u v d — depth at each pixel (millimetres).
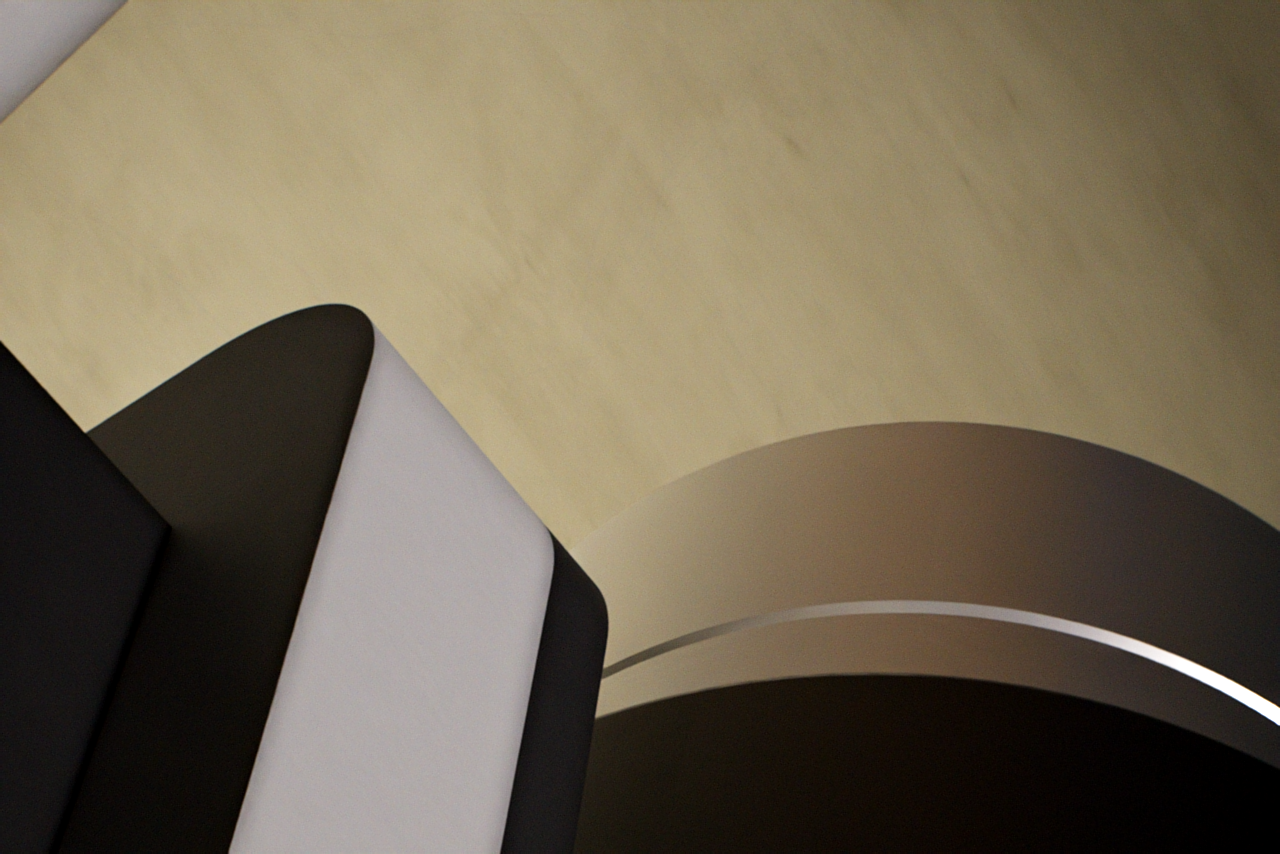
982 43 606
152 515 57
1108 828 67
